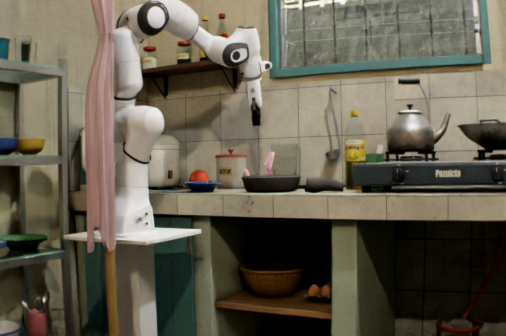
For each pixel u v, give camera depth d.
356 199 1.882
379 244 2.163
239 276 2.382
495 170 1.712
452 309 2.285
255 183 2.139
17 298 2.229
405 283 2.385
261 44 2.691
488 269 2.211
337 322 1.955
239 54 2.179
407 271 2.380
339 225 1.949
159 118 1.892
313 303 2.141
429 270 2.334
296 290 2.314
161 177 2.509
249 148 2.725
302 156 2.598
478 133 1.829
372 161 2.317
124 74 1.884
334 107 2.521
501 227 2.185
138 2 2.939
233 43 2.170
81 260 2.523
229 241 2.315
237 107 2.752
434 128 2.311
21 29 2.257
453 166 1.802
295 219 2.626
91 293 2.475
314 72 2.547
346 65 2.475
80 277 2.530
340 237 1.947
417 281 2.359
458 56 2.239
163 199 2.252
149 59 2.862
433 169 1.835
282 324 2.665
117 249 1.935
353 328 1.927
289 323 2.648
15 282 2.225
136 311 1.908
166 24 1.958
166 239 1.843
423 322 2.345
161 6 1.906
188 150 2.889
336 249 1.955
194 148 2.871
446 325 2.296
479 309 2.228
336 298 1.956
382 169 1.919
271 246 2.640
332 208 1.923
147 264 1.952
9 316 2.185
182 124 2.903
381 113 2.420
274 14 2.662
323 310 2.030
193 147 2.874
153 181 2.500
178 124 2.915
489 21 2.186
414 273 2.366
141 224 1.905
